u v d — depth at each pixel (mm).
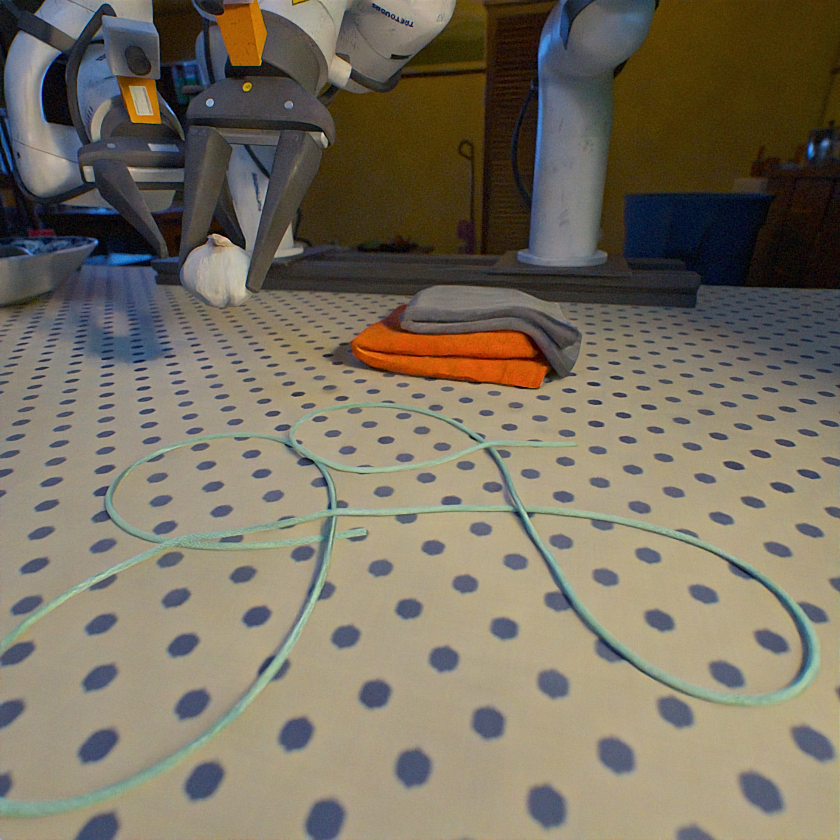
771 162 2848
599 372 447
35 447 338
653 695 170
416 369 434
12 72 452
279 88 350
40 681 179
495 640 191
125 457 323
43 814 139
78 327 617
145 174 415
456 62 3647
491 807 141
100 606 210
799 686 169
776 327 566
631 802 141
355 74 418
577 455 316
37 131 470
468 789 145
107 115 427
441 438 340
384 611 205
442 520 259
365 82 434
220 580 222
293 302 722
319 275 771
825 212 1976
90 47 476
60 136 490
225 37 336
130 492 287
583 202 663
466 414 373
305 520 255
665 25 3271
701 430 344
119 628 199
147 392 423
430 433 346
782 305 658
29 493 288
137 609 208
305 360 490
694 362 467
